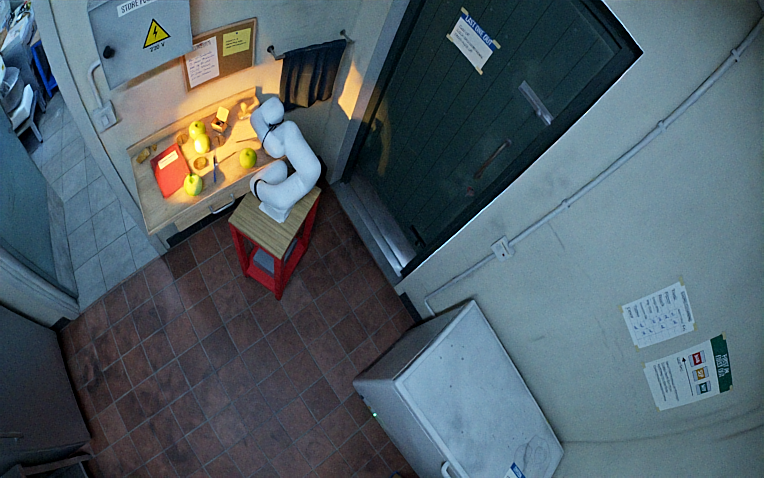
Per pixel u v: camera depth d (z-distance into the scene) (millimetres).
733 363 466
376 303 2152
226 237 1910
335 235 2232
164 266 1655
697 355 620
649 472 713
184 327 1583
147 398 1303
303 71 1334
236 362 1646
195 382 1490
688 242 599
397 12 1228
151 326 1483
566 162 895
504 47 1020
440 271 1717
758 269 359
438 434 1111
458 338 1316
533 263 1179
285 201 937
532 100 1018
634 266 801
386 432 1748
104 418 1091
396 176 1922
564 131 951
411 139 1673
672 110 525
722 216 468
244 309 1791
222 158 1139
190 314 1630
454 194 1596
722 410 500
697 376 623
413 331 1882
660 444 772
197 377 1507
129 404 1226
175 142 1074
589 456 1131
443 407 1166
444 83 1331
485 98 1201
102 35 453
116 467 997
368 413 1830
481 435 1170
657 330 768
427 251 1931
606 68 721
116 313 1389
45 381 694
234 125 1216
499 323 1493
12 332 520
